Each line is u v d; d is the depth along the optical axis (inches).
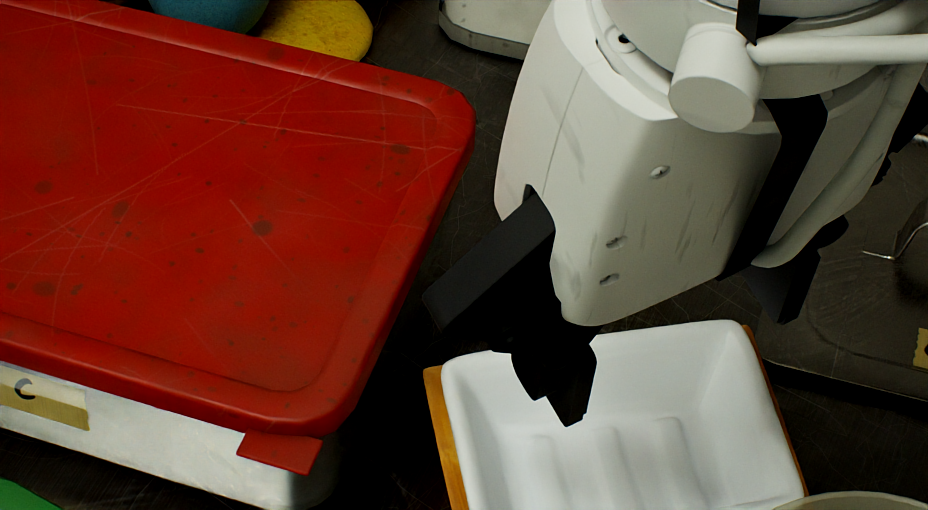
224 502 27.21
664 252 18.81
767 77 15.96
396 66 33.37
